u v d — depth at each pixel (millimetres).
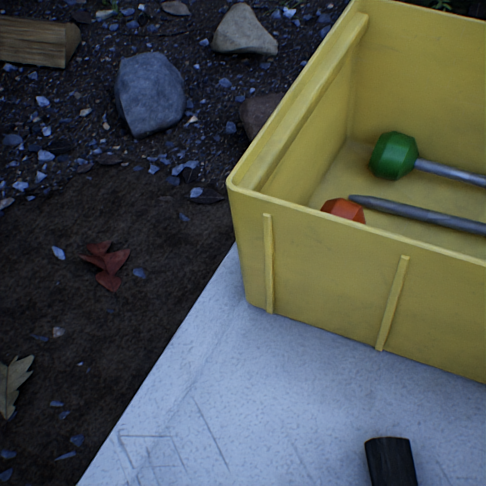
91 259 1301
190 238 1343
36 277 1308
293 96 365
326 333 426
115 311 1265
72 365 1212
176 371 416
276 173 388
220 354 421
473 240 453
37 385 1194
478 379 400
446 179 480
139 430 398
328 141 459
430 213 452
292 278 383
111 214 1379
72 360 1217
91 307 1271
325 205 435
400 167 457
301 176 434
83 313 1265
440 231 457
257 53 1555
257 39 1533
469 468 381
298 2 1689
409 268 330
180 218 1367
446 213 465
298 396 405
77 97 1560
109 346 1229
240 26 1540
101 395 1181
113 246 1339
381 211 467
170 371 416
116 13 1704
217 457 388
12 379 1196
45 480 1109
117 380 1195
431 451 386
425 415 397
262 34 1543
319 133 433
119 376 1198
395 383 408
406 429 393
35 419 1163
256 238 362
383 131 480
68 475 1112
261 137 348
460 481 377
